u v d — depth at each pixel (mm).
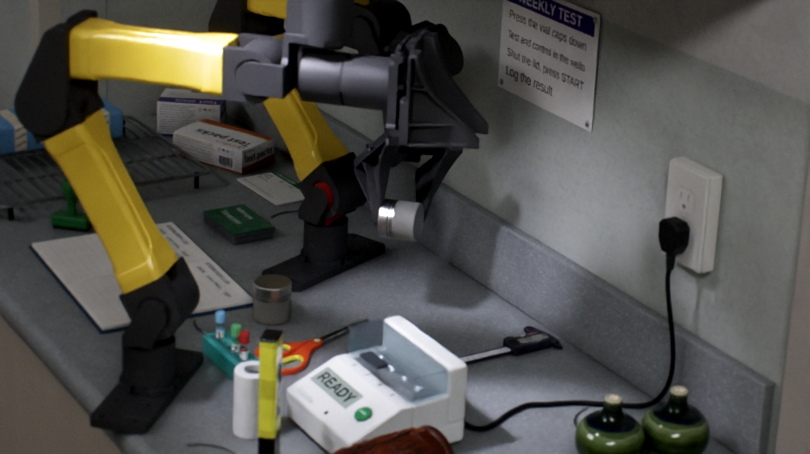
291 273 2405
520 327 2311
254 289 2268
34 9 2906
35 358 2286
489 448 1998
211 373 2130
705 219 2010
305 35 1887
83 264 2396
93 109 2005
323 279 2412
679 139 2070
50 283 2349
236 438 1982
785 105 1912
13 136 2722
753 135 1961
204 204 2657
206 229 2563
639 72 2118
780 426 1960
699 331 2081
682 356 2082
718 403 2036
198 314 2282
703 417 1989
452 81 1927
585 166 2232
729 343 2038
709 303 2060
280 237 2552
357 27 2284
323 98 1902
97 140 1979
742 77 1965
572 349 2258
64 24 1936
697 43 2022
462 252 2466
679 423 1965
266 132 2940
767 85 1932
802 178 1903
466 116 1928
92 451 2146
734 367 2006
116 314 2253
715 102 2008
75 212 2525
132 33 1937
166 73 1929
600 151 2202
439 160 2268
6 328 2374
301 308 2324
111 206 1988
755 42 1940
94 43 1931
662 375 2118
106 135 2002
